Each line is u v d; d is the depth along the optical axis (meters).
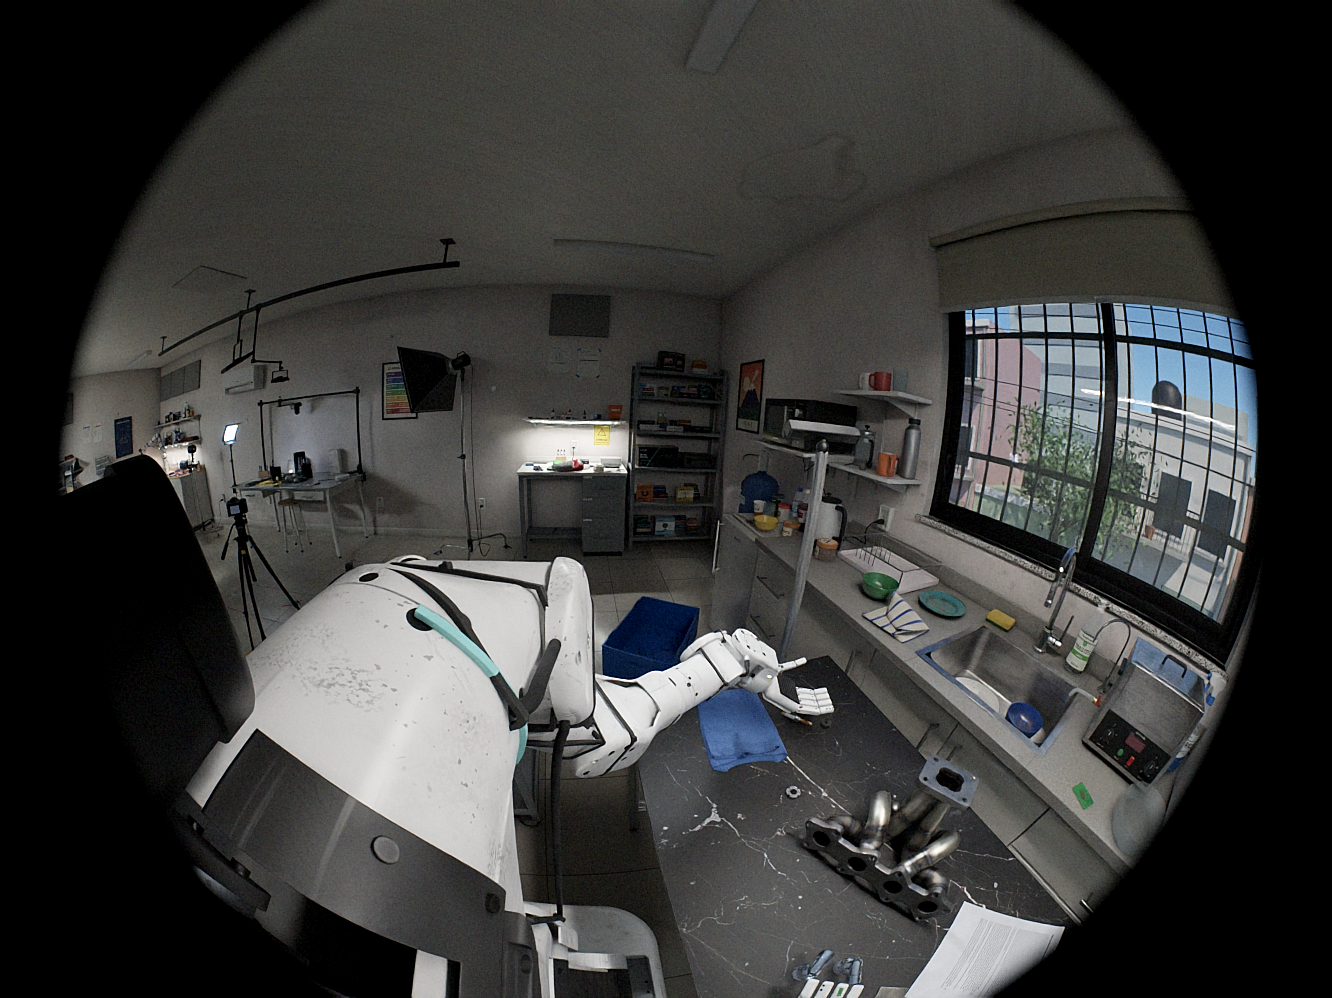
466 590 0.122
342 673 0.057
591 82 0.702
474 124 0.825
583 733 0.315
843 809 0.436
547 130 0.967
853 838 0.352
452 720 0.073
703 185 1.447
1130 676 0.205
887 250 1.331
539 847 0.818
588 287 3.252
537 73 0.613
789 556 1.424
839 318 1.797
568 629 0.169
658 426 3.461
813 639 1.177
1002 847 0.210
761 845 0.390
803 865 0.338
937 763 0.364
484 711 0.086
